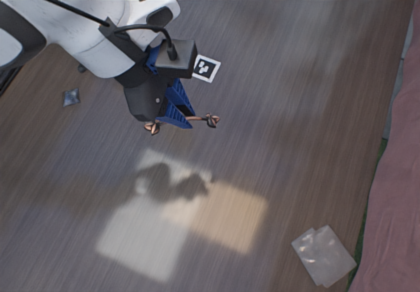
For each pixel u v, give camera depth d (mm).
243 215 730
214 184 757
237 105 830
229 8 944
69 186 762
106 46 305
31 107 840
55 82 866
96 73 343
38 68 883
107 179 766
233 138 797
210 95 842
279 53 884
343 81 849
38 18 267
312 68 865
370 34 901
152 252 705
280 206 735
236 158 778
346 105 823
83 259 703
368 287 601
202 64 876
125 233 721
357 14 927
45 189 761
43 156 791
